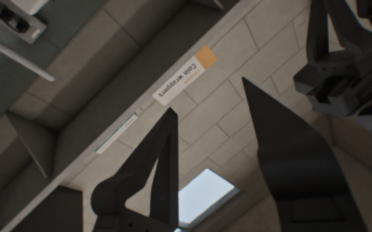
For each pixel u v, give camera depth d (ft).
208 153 4.252
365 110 0.735
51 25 2.039
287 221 0.183
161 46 2.187
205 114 3.567
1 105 2.280
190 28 2.003
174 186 0.426
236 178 5.340
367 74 0.573
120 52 2.436
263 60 3.358
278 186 0.190
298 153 0.186
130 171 0.363
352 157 6.010
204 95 3.311
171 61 1.887
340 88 0.585
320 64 0.651
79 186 3.418
